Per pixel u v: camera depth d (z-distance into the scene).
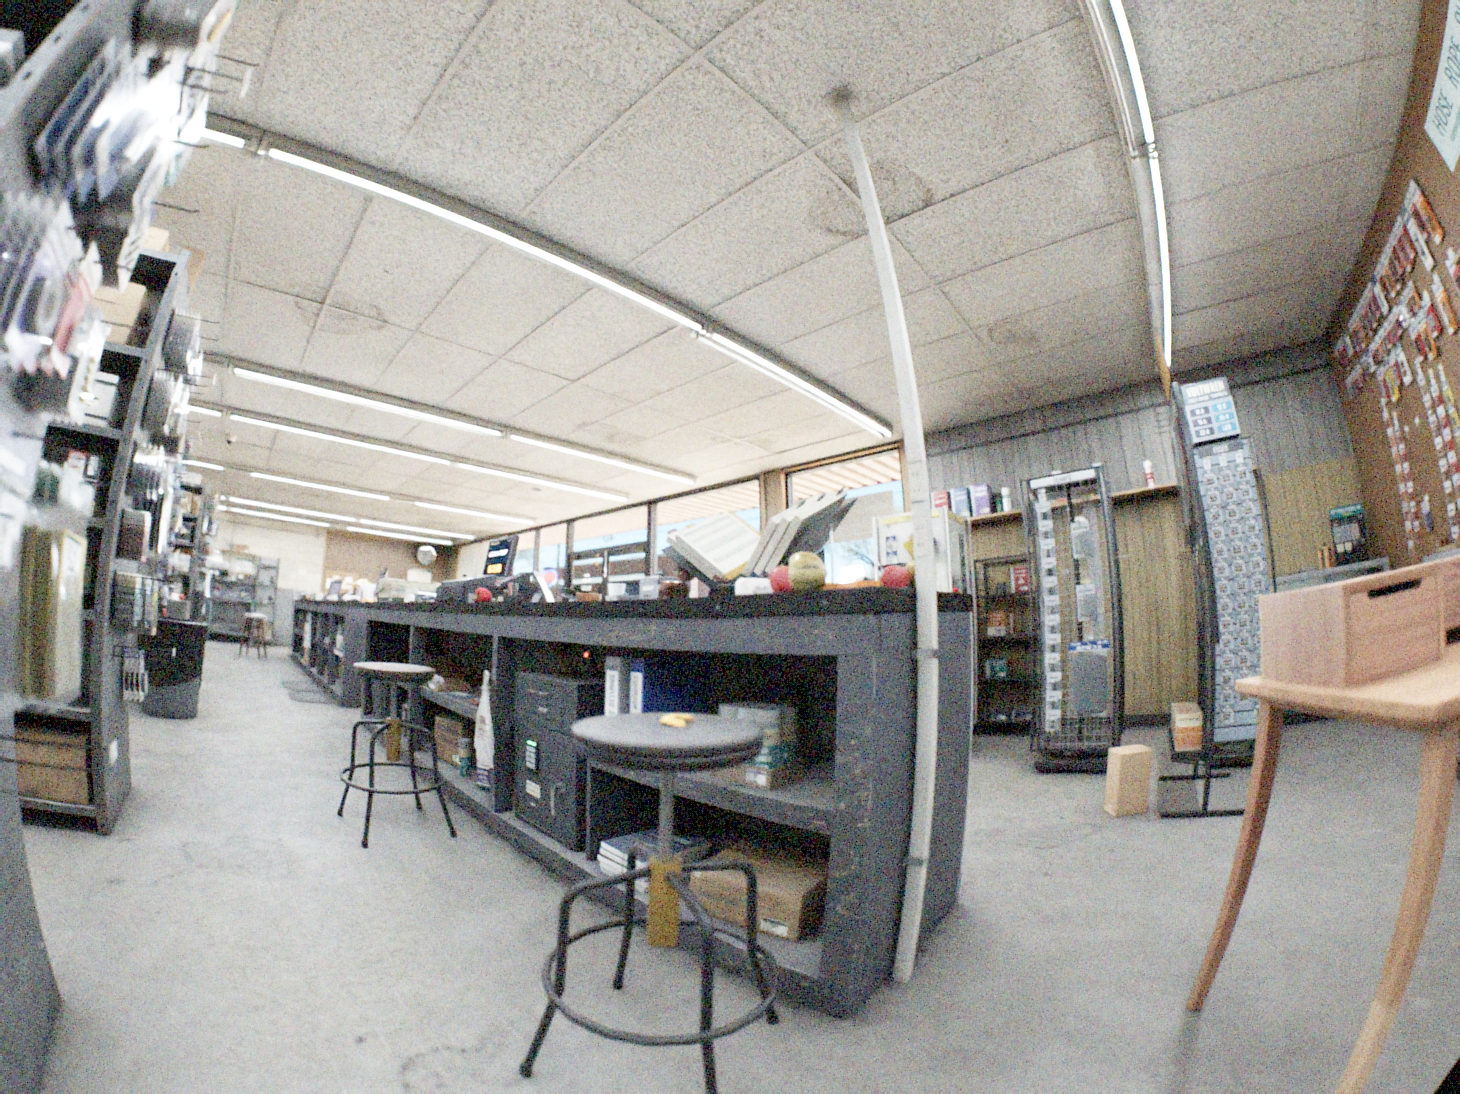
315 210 2.078
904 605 1.144
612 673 1.742
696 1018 0.900
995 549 4.100
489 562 3.270
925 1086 0.573
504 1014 0.881
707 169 1.974
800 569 1.198
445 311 3.030
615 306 3.017
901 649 1.117
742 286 2.784
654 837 1.643
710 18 1.303
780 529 1.446
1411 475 1.104
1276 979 0.371
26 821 0.942
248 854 1.390
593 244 2.472
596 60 1.475
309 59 1.312
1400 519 1.249
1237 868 0.515
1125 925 0.867
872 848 0.951
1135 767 1.596
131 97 0.481
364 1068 0.614
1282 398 2.296
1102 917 0.949
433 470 6.412
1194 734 1.521
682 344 3.427
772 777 1.265
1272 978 0.382
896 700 1.075
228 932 0.921
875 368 3.595
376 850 1.688
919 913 0.990
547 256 2.420
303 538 10.777
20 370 0.509
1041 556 2.682
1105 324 2.643
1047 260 2.212
